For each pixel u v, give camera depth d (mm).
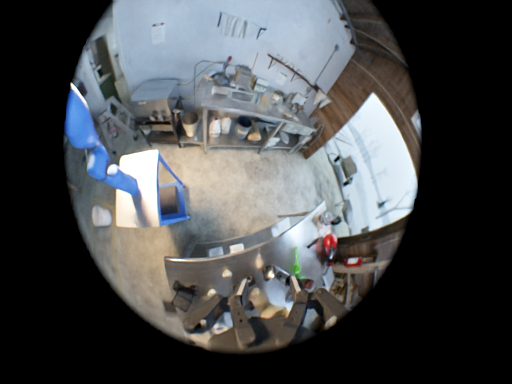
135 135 1022
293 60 1098
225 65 771
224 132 1542
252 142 1671
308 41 815
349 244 638
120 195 216
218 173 1417
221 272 272
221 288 213
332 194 2065
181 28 557
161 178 1033
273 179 1684
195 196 1125
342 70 1065
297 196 1649
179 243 718
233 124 1741
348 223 999
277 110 1228
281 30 755
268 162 1849
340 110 1330
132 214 221
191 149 1447
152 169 401
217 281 235
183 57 844
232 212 1185
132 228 468
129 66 503
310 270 315
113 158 664
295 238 468
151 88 718
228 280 252
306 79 1282
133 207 243
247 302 175
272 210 1366
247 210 1262
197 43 772
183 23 521
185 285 163
